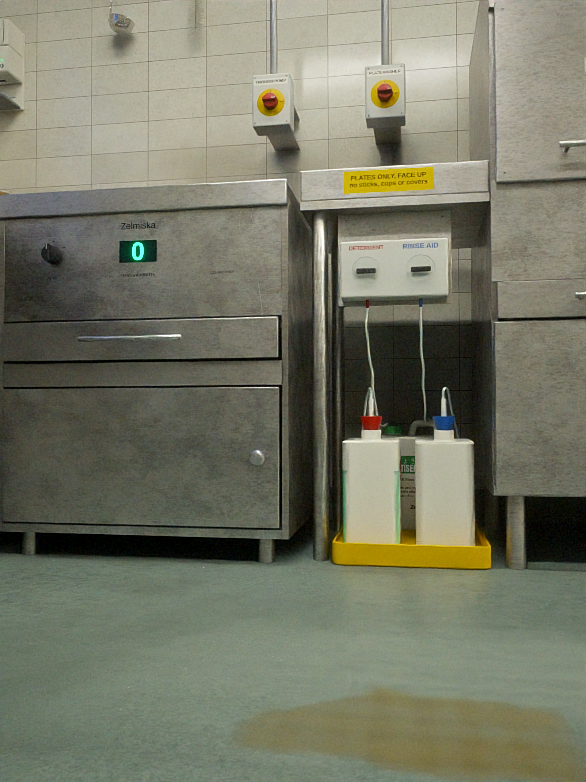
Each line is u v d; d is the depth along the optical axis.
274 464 1.605
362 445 1.653
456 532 1.613
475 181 1.606
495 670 0.971
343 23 2.320
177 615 1.232
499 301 1.556
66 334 1.691
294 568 1.589
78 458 1.684
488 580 1.474
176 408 1.647
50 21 2.493
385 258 1.635
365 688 0.910
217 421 1.630
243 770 0.706
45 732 0.789
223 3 2.389
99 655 1.034
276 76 2.065
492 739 0.770
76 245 1.709
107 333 1.674
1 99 2.410
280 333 1.790
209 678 0.945
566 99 1.544
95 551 1.784
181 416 1.644
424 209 1.665
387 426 1.930
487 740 0.767
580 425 1.524
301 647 1.066
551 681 0.932
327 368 1.684
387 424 1.937
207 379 1.647
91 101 2.459
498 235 1.576
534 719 0.815
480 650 1.051
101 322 1.677
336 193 1.658
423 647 1.065
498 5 1.573
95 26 2.464
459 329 2.234
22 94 2.490
